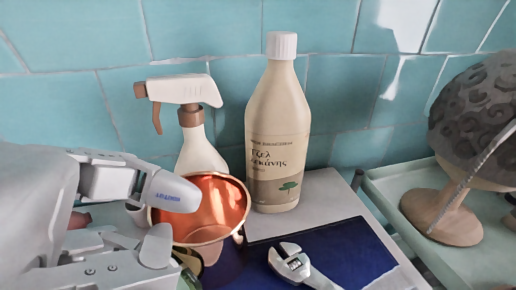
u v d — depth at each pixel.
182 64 0.304
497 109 0.248
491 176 0.274
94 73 0.278
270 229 0.351
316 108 0.403
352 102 0.416
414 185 0.491
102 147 0.338
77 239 0.128
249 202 0.249
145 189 0.136
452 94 0.298
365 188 0.469
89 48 0.261
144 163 0.142
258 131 0.287
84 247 0.124
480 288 0.306
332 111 0.416
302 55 0.341
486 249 0.356
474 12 0.371
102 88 0.292
